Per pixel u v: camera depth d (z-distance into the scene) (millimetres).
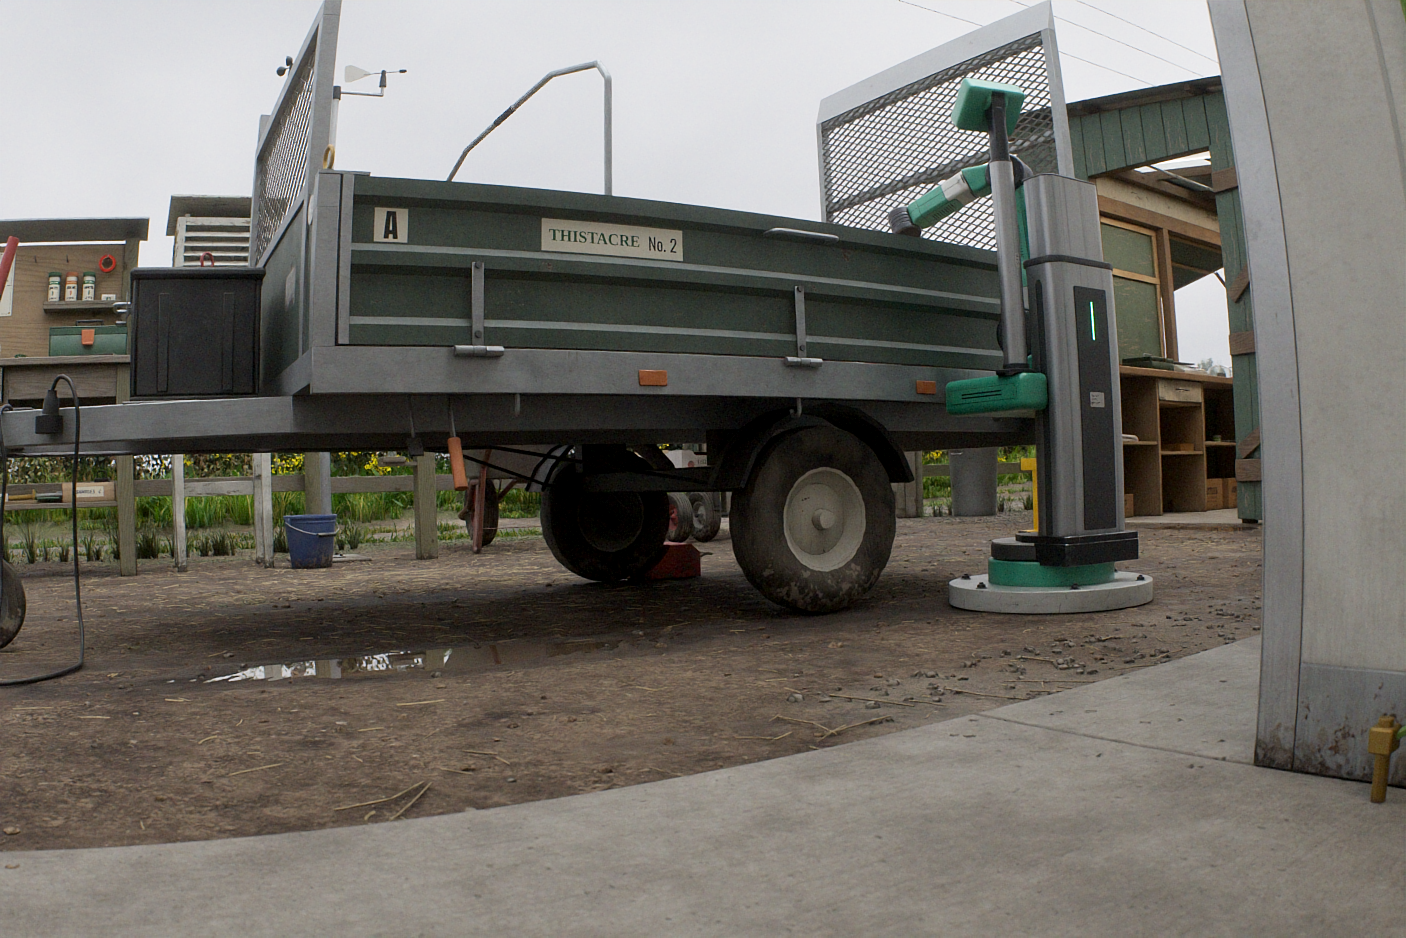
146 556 4637
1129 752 994
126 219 3893
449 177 2850
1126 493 6274
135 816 827
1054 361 2157
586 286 1941
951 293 2436
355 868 737
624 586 3064
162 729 1179
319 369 1662
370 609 2539
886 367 2308
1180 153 5063
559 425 2156
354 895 681
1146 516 6084
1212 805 795
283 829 834
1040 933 594
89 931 554
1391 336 764
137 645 1871
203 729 1195
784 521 2238
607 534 3139
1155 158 5200
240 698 1398
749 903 683
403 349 1742
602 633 2093
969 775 969
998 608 2161
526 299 1877
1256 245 880
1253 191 876
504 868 754
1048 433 2181
